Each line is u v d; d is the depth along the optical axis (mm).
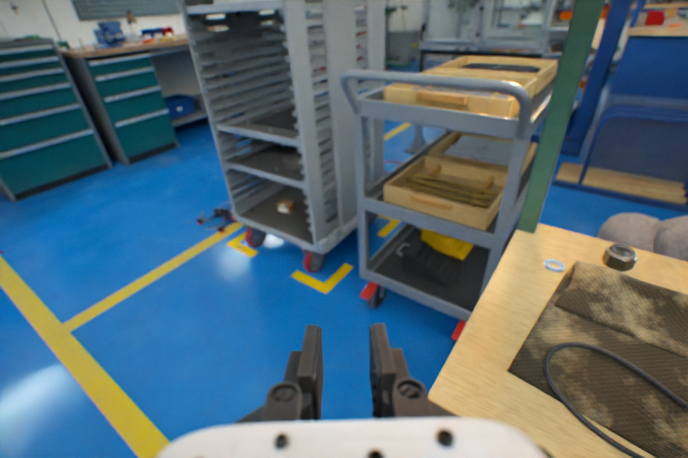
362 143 1085
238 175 1726
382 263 1464
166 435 1075
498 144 1519
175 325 1452
